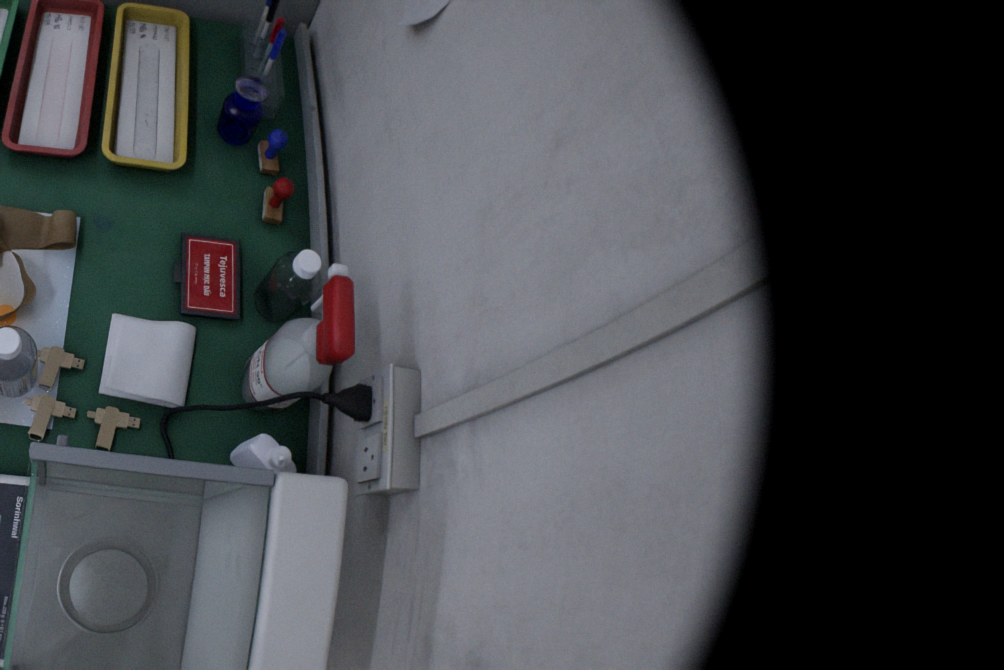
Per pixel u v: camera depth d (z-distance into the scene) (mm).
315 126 866
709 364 200
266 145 879
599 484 288
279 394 695
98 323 827
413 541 525
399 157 639
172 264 848
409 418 552
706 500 188
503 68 414
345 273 579
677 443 221
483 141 459
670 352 234
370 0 700
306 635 414
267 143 880
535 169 382
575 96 319
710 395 197
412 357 587
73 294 838
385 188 678
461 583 428
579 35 301
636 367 265
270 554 433
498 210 439
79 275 845
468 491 449
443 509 483
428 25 547
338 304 562
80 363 805
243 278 843
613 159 285
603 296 303
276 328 824
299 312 829
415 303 590
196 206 872
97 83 931
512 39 393
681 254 225
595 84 293
